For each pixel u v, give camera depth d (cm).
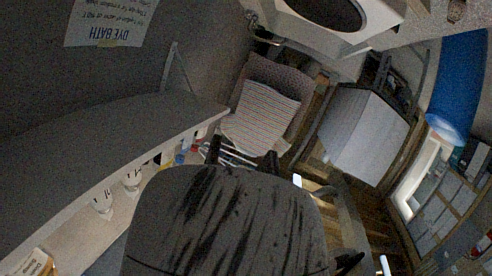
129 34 23.5
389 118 90.0
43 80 8.8
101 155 15.7
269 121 100.0
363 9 14.2
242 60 109.2
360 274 79.4
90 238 28.6
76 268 18.1
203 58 61.3
